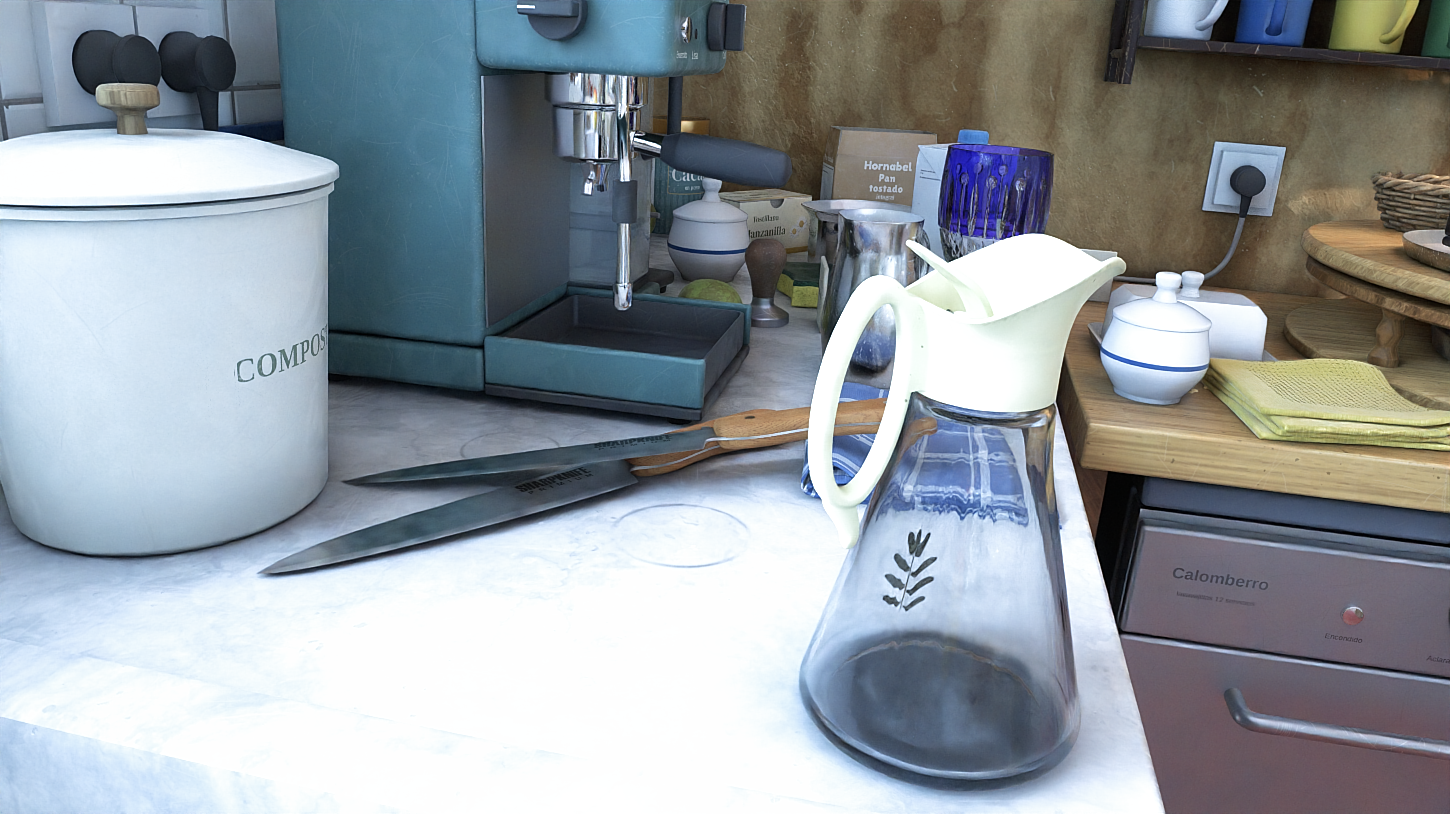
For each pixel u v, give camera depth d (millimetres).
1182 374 859
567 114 699
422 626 451
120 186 426
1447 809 895
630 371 688
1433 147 1283
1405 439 807
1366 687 876
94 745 349
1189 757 932
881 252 767
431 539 518
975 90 1380
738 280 1142
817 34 1400
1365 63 1161
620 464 612
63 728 352
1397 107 1278
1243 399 868
